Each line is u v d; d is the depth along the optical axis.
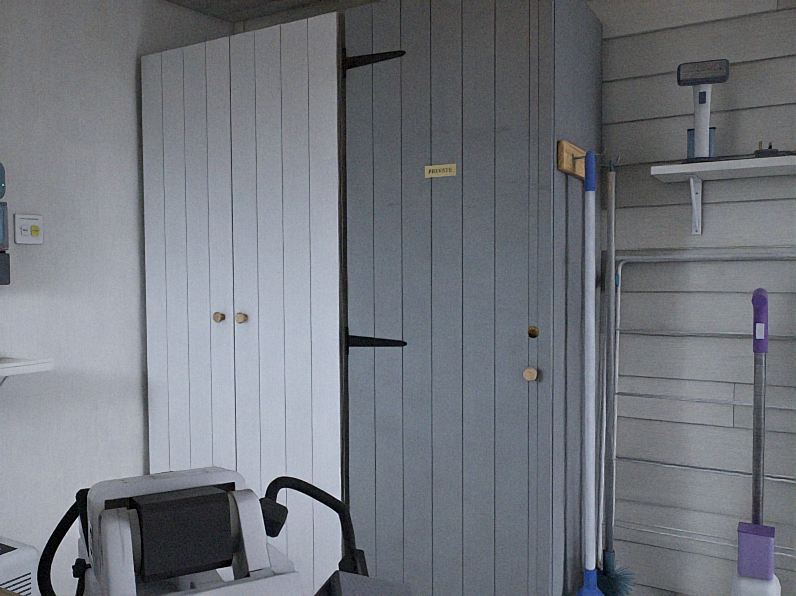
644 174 2.033
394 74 1.864
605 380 2.005
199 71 2.215
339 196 1.979
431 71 1.809
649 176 2.026
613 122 2.067
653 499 2.052
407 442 1.890
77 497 0.284
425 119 1.823
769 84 1.863
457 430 1.814
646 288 2.037
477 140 1.753
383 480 1.933
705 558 1.993
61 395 2.148
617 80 2.063
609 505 1.878
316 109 1.995
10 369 1.790
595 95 2.006
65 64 2.141
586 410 1.749
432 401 1.847
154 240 2.348
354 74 1.927
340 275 1.990
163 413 2.361
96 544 0.241
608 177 1.845
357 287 1.950
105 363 2.283
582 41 1.877
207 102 2.203
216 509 0.234
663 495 2.039
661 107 1.998
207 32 2.651
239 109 2.138
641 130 2.032
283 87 2.051
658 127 2.009
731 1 1.899
